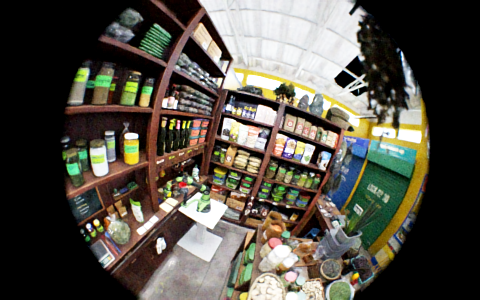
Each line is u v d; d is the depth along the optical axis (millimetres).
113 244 265
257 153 2100
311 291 266
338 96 4188
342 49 1723
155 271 605
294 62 3441
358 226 650
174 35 519
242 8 1528
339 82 3223
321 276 414
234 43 3288
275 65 4208
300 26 1704
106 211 412
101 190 400
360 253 1067
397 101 87
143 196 930
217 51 1095
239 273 575
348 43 1370
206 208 1224
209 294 598
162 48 478
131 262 312
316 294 218
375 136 3516
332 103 4328
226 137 1866
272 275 320
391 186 1260
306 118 1858
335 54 2104
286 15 1443
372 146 2306
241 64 4667
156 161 823
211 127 1768
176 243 1196
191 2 334
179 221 1278
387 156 1581
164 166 981
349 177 3343
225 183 2122
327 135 1602
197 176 1858
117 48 169
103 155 324
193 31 612
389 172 1469
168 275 655
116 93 426
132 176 789
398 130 113
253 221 2051
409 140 1226
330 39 1648
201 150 1740
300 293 237
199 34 675
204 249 1344
